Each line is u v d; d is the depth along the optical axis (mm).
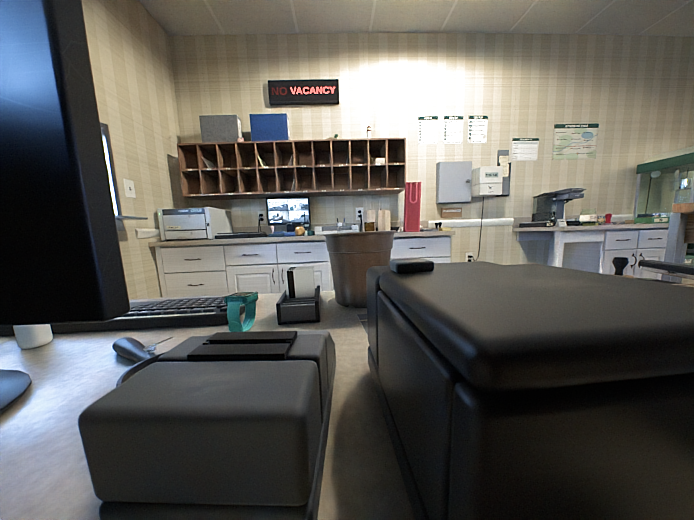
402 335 124
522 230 2016
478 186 1960
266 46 1851
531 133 2027
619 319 72
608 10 1714
